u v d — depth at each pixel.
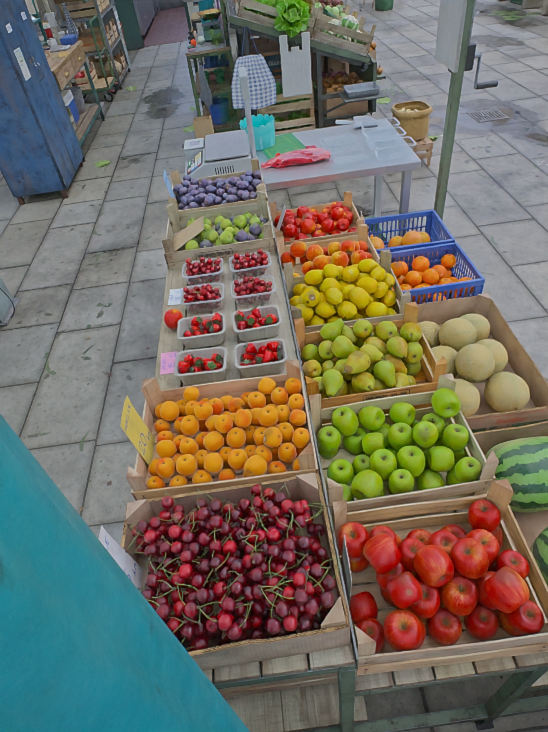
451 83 2.032
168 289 1.677
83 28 7.344
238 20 3.670
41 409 2.555
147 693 0.219
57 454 2.326
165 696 0.249
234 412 1.188
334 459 1.352
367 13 9.282
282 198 4.018
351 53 3.896
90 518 2.058
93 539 0.249
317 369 1.470
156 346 2.825
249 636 0.833
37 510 0.161
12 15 3.806
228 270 1.722
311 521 0.913
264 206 1.912
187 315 1.558
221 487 1.029
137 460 1.080
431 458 1.205
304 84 3.974
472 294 2.062
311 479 0.956
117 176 4.740
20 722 0.137
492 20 7.798
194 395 1.201
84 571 0.188
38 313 3.196
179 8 12.329
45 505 0.167
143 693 0.213
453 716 1.342
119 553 0.879
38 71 4.080
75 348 2.891
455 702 1.469
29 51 4.033
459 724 1.430
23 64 3.881
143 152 5.140
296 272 2.036
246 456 1.065
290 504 0.890
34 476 0.197
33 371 2.781
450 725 1.431
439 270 2.100
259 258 1.640
